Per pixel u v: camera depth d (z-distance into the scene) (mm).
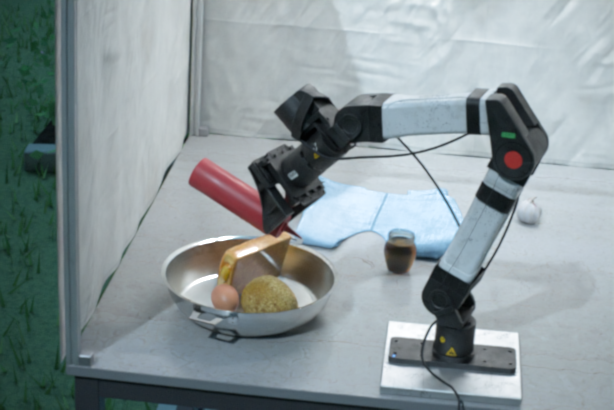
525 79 3031
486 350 2252
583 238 2737
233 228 2695
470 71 3044
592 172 3066
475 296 2483
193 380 2174
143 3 2546
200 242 2473
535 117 2094
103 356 2219
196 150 3060
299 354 2261
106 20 2279
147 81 2640
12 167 5106
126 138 2508
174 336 2293
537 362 2274
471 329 2200
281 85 3105
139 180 2667
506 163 2047
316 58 3068
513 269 2592
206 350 2256
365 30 3032
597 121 3050
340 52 3061
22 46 6467
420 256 2610
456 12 2996
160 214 2737
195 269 2463
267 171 2243
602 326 2400
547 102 3047
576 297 2498
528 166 2036
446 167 3045
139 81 2577
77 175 2078
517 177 2048
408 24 3018
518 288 2520
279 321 2265
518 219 2806
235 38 3069
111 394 2212
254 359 2238
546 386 2204
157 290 2440
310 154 2188
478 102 2046
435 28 3010
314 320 2370
